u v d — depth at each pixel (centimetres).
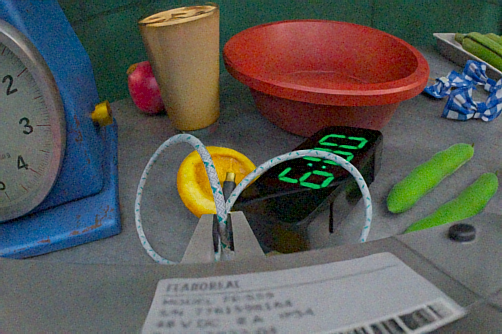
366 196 21.3
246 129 37.8
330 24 45.4
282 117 34.8
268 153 34.0
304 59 48.3
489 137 34.5
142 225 27.1
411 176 27.5
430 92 42.7
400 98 27.7
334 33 45.8
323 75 47.8
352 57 46.1
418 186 26.3
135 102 39.2
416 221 23.7
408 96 28.2
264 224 20.9
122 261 24.0
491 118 36.9
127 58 49.7
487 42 48.2
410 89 27.7
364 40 43.7
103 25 44.1
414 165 31.2
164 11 31.7
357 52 45.3
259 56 44.0
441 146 33.4
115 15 43.9
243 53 40.1
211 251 12.4
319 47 47.4
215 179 16.8
